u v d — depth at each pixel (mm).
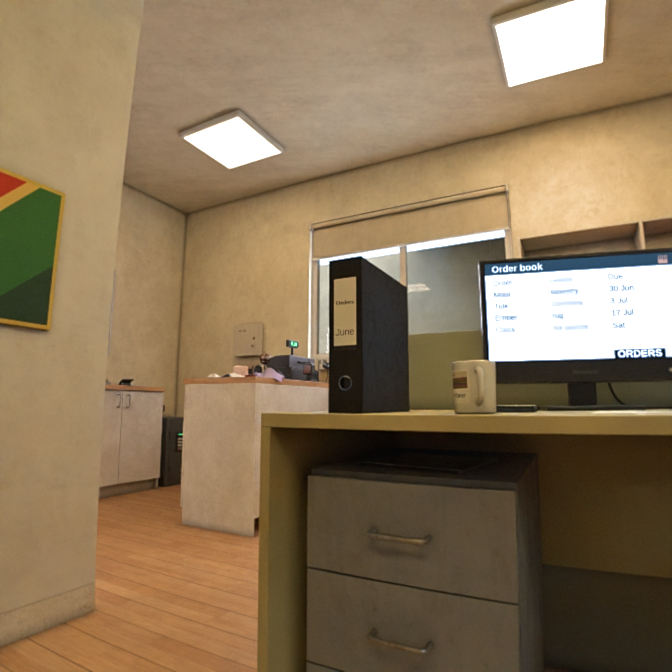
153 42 2622
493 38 2593
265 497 896
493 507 776
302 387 3140
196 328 4804
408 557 832
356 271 923
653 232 2915
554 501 1264
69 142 1622
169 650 1327
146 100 3155
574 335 1140
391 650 821
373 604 849
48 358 1511
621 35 2521
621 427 632
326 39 2624
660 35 2500
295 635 934
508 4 2351
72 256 1612
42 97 1534
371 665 834
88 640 1362
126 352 4297
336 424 845
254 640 1403
